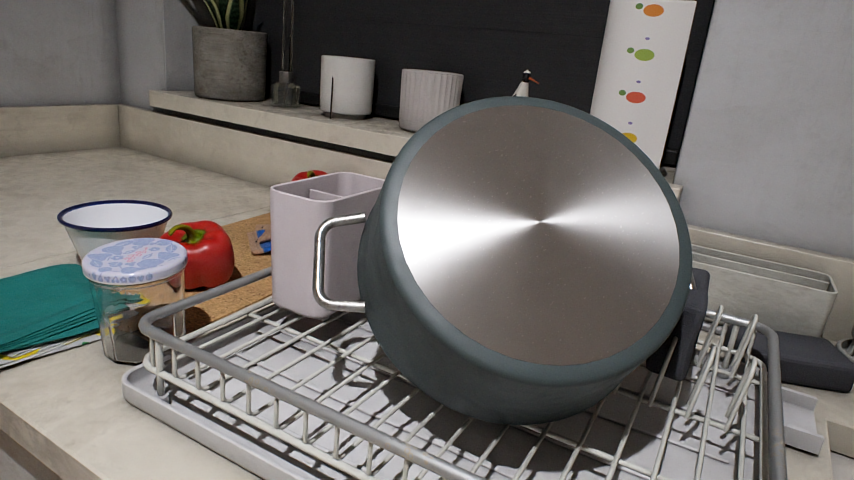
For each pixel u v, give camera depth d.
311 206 0.508
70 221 0.704
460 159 0.417
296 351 0.559
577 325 0.373
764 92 0.710
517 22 1.008
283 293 0.553
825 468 0.469
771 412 0.413
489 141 0.427
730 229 0.762
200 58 1.207
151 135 1.341
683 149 0.771
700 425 0.503
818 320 0.642
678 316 0.387
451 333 0.361
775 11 0.687
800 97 0.692
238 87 1.223
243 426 0.445
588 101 0.973
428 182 0.406
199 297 0.504
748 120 0.725
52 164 1.183
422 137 0.422
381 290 0.402
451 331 0.361
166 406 0.435
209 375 0.506
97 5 1.310
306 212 0.513
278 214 0.531
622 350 0.370
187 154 1.286
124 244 0.534
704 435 0.437
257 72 1.244
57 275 0.626
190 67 1.349
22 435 0.445
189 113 1.239
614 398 0.532
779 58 0.695
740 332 0.629
